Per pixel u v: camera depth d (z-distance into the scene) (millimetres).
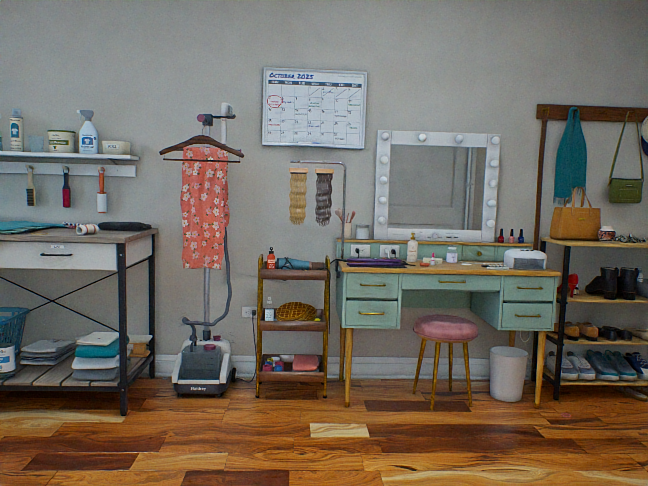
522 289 2833
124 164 3142
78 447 2366
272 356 3225
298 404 2903
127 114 3111
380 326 2815
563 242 3008
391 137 3102
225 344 3124
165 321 3256
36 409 2745
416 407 2908
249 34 3097
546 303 2860
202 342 3119
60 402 2840
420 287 2803
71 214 3158
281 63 3124
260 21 3092
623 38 3209
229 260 3235
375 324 2813
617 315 3399
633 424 2771
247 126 3154
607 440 2581
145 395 2966
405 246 3133
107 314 3234
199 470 2204
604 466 2332
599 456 2420
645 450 2490
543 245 3269
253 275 3253
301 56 3125
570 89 3226
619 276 3119
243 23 3089
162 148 3143
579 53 3205
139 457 2295
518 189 3277
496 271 2802
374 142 3202
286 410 2821
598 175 3293
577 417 2838
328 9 3104
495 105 3214
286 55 3120
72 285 3204
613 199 3232
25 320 3212
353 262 2816
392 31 3136
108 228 2897
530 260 3020
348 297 2810
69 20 3039
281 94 3128
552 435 2617
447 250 3149
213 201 3029
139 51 3076
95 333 2869
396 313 2812
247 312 3269
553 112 3218
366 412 2825
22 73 3057
